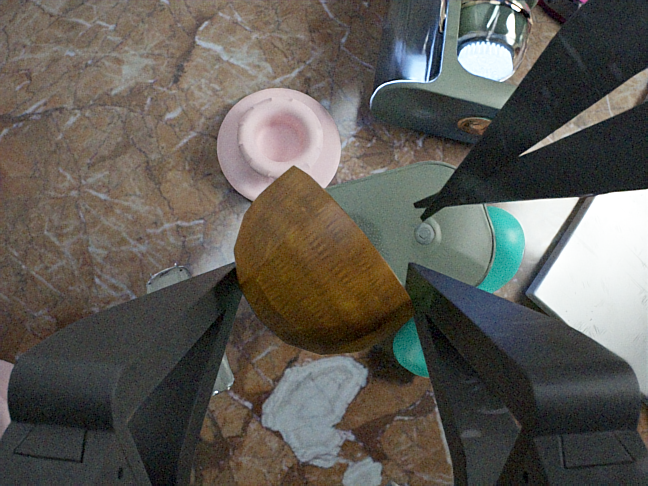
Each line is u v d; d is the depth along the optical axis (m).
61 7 0.382
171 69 0.390
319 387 0.381
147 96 0.385
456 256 0.260
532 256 0.415
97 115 0.378
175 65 0.390
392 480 0.381
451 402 0.109
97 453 0.067
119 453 0.072
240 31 0.400
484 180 0.113
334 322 0.113
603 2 0.089
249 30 0.402
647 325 0.408
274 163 0.358
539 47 0.438
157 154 0.382
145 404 0.108
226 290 0.129
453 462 0.107
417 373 0.372
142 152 0.380
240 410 0.371
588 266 0.405
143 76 0.386
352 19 0.415
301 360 0.381
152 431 0.103
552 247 0.419
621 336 0.403
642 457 0.066
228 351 0.375
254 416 0.372
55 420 0.070
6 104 0.369
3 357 0.351
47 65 0.376
